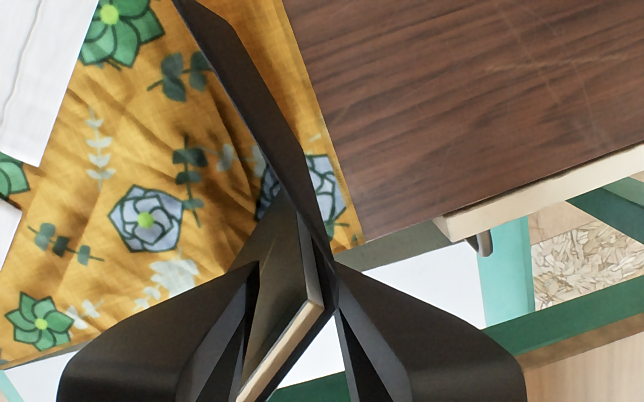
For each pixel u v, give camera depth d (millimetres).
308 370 662
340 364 663
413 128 236
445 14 217
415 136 237
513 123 239
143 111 220
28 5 194
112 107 218
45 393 643
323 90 225
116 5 202
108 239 242
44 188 229
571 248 918
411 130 236
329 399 293
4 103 208
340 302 127
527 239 744
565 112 239
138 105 219
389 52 221
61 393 67
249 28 211
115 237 242
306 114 228
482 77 229
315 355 654
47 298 252
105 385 68
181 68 215
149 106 220
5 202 228
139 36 208
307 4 210
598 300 301
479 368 72
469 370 72
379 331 87
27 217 234
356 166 241
